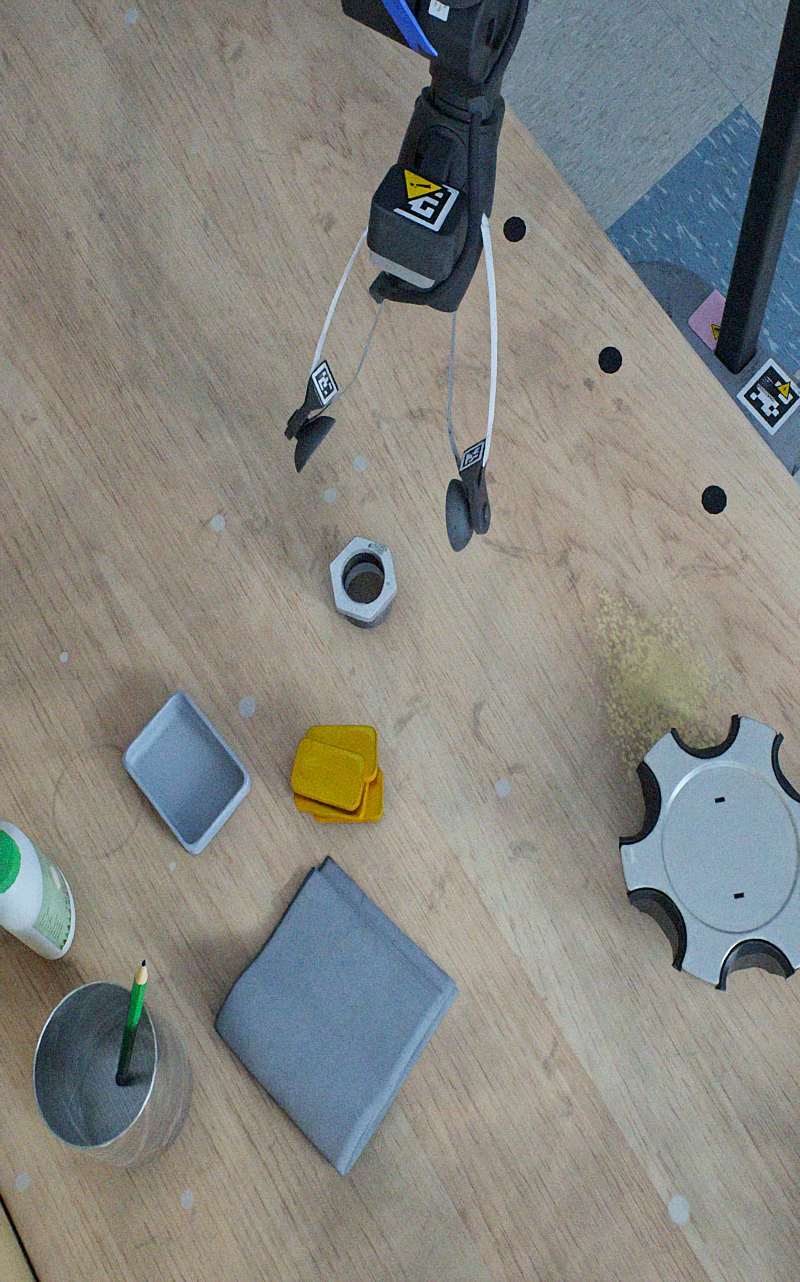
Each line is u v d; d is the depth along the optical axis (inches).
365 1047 36.14
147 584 40.74
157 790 38.74
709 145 79.21
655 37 81.61
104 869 38.32
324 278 43.36
